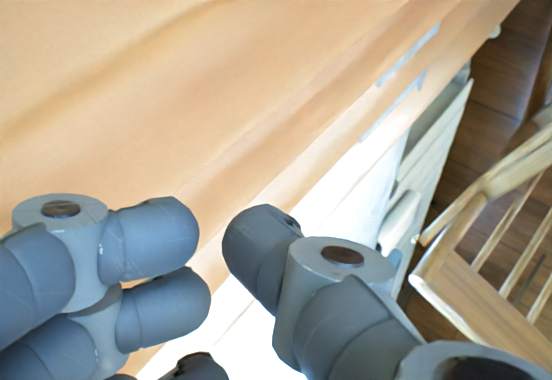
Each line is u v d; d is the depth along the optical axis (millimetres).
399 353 65
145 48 292
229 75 326
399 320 70
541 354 727
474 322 710
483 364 59
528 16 1323
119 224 91
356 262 86
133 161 279
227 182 373
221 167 377
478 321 713
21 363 86
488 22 803
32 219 85
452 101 1275
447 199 1885
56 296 80
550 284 777
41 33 194
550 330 1964
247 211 107
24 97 187
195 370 112
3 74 183
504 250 1867
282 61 346
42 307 78
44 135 261
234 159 384
